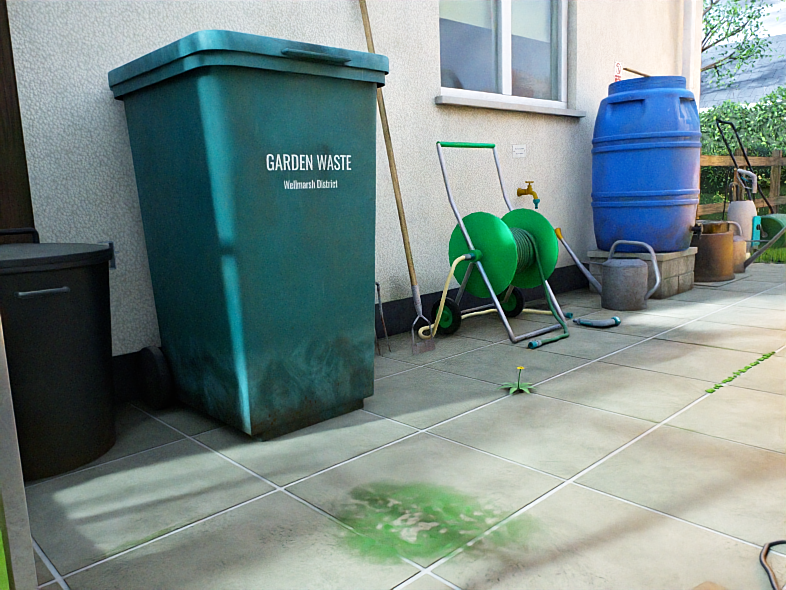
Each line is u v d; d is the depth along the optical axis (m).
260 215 1.576
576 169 3.826
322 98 1.654
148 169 1.806
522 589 1.029
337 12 2.514
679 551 1.118
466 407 1.895
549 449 1.571
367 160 1.789
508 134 3.339
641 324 2.909
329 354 1.793
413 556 1.132
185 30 2.099
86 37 1.894
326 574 1.090
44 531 1.271
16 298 1.416
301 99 1.610
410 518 1.265
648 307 3.297
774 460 1.461
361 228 1.809
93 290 1.562
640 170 3.421
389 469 1.492
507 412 1.840
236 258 1.552
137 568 1.129
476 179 3.193
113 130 1.971
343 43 2.548
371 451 1.606
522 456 1.536
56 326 1.478
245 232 1.553
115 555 1.178
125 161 2.004
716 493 1.318
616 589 1.020
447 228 3.076
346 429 1.755
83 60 1.894
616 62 4.033
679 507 1.267
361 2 2.533
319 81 1.640
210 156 1.531
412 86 2.831
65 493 1.434
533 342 2.542
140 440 1.734
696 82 4.896
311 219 1.684
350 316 1.827
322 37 2.476
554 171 3.666
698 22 4.823
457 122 3.057
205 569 1.118
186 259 1.735
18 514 0.690
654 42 4.365
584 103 3.821
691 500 1.293
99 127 1.942
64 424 1.523
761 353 2.353
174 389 1.970
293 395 1.726
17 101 1.790
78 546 1.210
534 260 2.923
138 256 2.060
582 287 3.991
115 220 2.000
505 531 1.205
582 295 3.728
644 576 1.051
